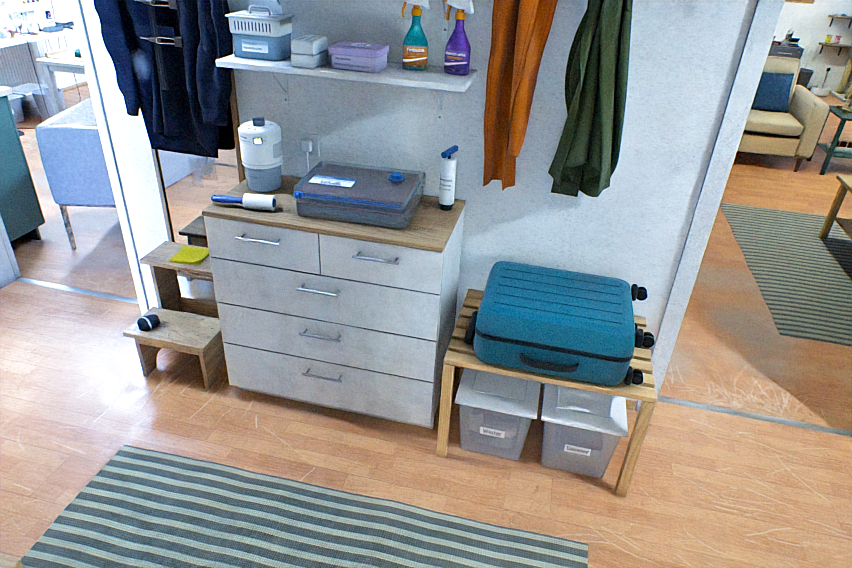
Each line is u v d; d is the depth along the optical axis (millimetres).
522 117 1934
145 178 2546
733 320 3162
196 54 2092
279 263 2080
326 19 2049
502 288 2014
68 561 1822
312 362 2271
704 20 1793
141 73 2162
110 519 1954
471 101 2070
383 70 1933
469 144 2146
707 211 2050
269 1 2064
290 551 1886
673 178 2038
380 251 1961
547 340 1886
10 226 3336
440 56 2021
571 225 2205
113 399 2436
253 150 2108
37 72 5761
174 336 2420
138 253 2760
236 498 2047
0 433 2253
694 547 1974
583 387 1946
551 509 2076
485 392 2182
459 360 2020
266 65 1917
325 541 1922
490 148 2078
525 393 2190
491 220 2270
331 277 2060
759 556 1957
